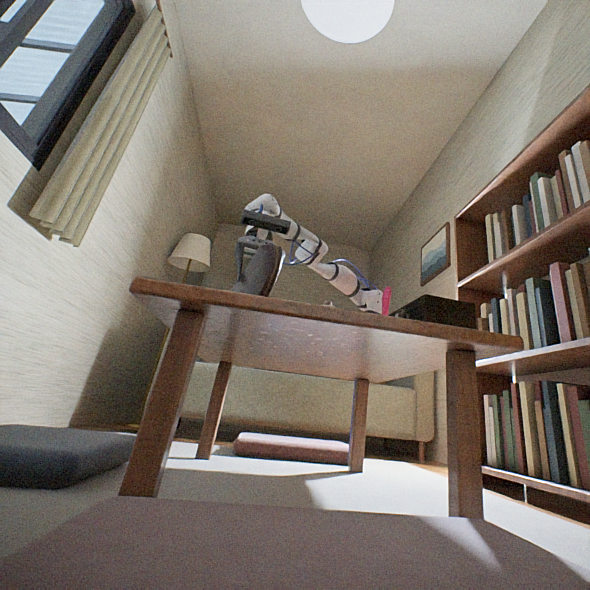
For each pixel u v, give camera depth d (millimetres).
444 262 2713
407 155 3399
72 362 1920
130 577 246
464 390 746
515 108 2208
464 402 735
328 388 2288
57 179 1424
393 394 2362
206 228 4310
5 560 258
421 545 377
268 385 2217
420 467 1859
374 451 2549
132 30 1874
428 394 2414
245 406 2141
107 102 1631
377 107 2916
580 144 1309
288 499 836
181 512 402
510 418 1404
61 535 304
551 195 1433
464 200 2644
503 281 1762
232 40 2506
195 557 289
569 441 1111
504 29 2261
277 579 266
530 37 2198
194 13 2359
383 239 4740
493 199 1869
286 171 3806
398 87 2724
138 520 361
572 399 1145
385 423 2277
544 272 1622
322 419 2205
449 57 2466
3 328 1382
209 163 3810
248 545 326
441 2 2154
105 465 870
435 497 1050
